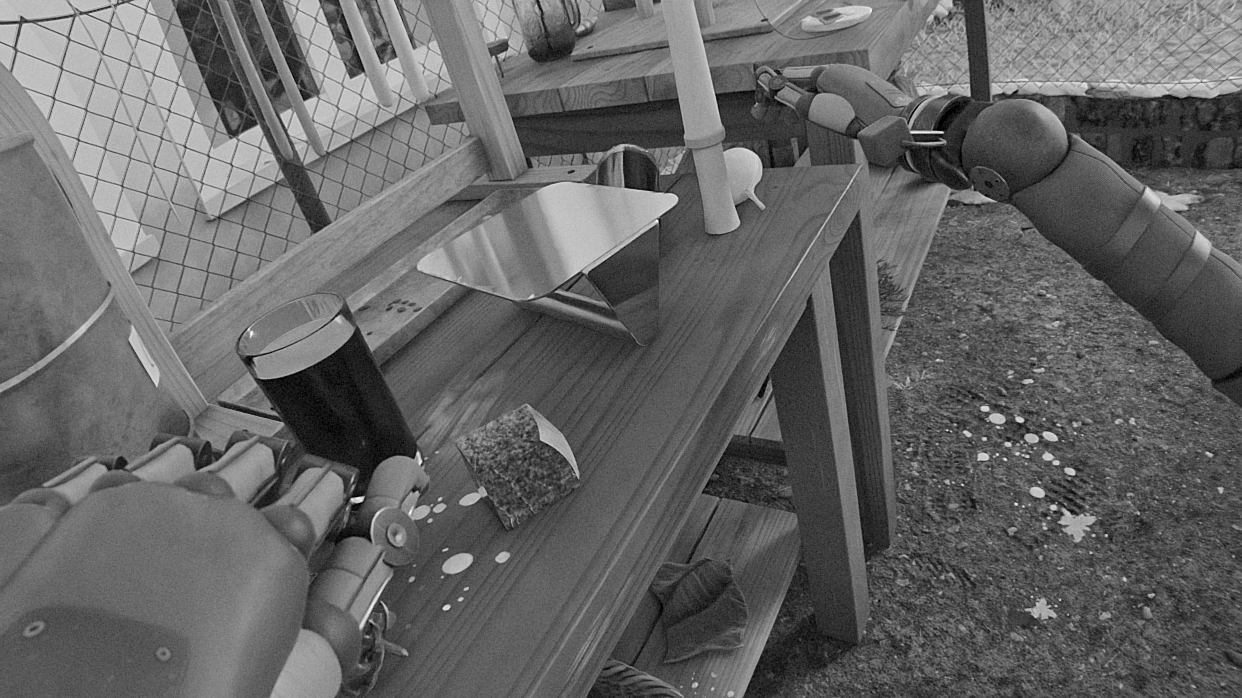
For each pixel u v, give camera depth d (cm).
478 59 85.0
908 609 110.8
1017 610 104.9
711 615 94.1
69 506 15.7
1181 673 88.4
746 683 87.8
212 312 63.4
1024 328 159.1
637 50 100.7
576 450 47.9
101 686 11.8
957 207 212.0
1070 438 129.8
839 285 96.3
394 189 79.8
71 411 35.0
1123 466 120.7
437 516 46.0
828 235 67.2
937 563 116.2
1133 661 91.7
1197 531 104.8
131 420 38.6
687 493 46.2
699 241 69.5
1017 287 172.3
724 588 97.1
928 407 146.4
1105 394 136.1
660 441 46.6
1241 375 42.1
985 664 99.7
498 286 51.2
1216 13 288.1
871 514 118.8
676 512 45.1
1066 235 46.9
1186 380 131.9
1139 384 135.3
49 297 33.8
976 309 169.2
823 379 81.7
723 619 94.2
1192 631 92.4
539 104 97.8
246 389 65.7
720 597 95.7
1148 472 117.7
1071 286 167.1
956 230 201.3
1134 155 205.8
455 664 36.3
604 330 57.9
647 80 88.4
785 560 100.0
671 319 58.8
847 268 94.3
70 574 13.2
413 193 81.9
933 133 50.8
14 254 32.1
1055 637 99.4
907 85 191.2
